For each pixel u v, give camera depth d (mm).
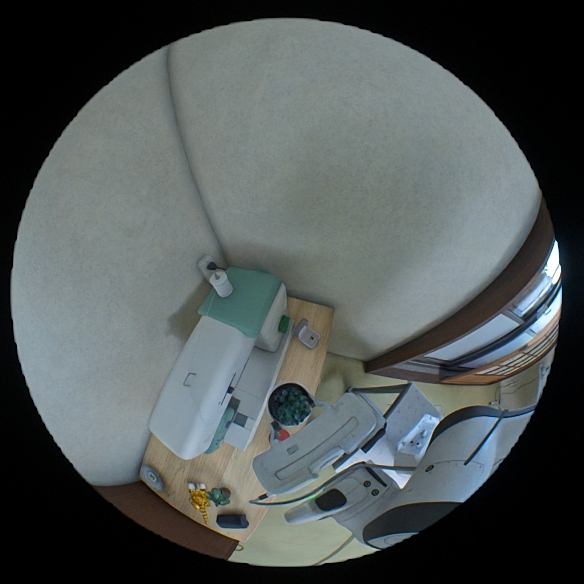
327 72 72
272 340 299
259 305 243
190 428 133
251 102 140
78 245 104
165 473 181
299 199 291
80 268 118
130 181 160
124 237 196
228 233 443
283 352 391
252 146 217
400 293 390
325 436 153
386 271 353
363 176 207
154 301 307
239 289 265
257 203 329
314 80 91
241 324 223
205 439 146
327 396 900
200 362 190
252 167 256
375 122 123
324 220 312
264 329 242
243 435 254
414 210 210
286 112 151
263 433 314
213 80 91
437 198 168
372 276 386
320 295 545
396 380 897
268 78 96
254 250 471
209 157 249
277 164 240
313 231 345
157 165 197
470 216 146
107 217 146
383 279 378
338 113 132
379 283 395
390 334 592
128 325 240
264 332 245
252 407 296
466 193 124
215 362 191
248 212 358
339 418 171
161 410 141
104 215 139
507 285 131
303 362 436
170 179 245
